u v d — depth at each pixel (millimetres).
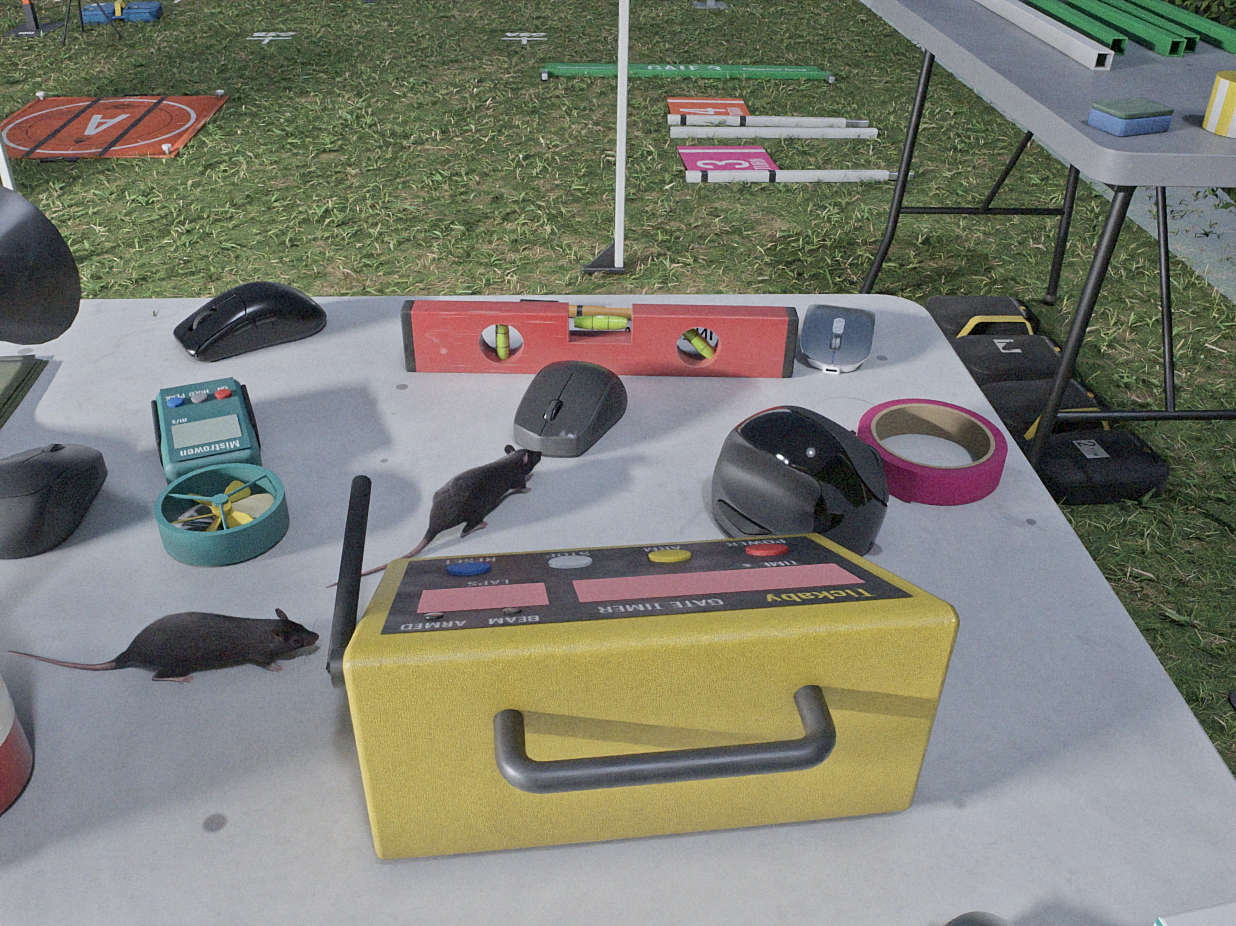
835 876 468
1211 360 2501
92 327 888
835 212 3245
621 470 729
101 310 915
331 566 637
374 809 439
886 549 663
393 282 2725
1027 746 532
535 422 738
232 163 3506
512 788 443
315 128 3842
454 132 3830
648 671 416
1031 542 672
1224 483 2068
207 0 5789
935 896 460
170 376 822
